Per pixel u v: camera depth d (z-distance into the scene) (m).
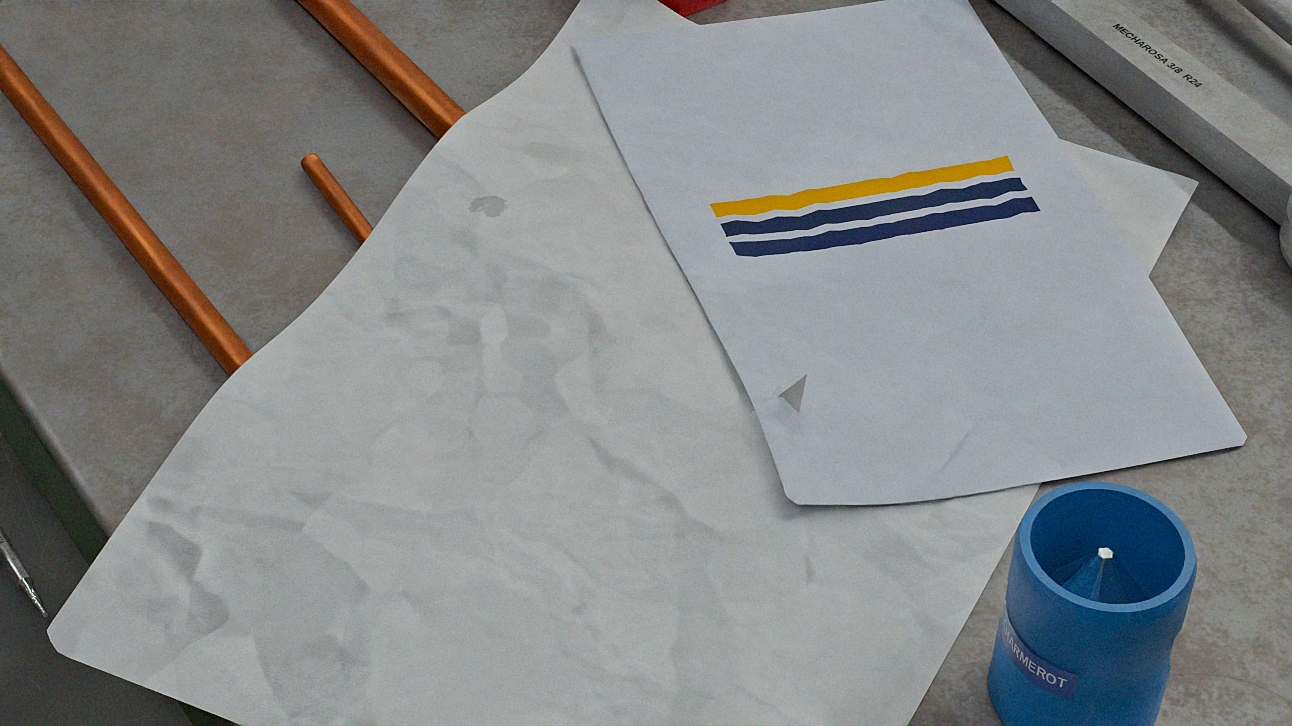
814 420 0.689
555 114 0.799
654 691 0.621
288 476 0.671
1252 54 0.839
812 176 0.782
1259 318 0.742
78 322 0.728
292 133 0.796
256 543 0.657
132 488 0.680
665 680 0.624
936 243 0.760
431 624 0.634
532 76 0.817
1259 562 0.669
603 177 0.772
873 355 0.720
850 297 0.740
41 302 0.734
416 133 0.797
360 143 0.793
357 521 0.659
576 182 0.765
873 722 0.623
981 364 0.721
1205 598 0.660
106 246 0.753
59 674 1.488
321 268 0.748
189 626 0.643
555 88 0.813
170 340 0.723
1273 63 0.836
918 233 0.763
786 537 0.663
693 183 0.776
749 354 0.705
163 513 0.668
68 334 0.724
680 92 0.812
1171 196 0.780
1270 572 0.667
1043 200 0.775
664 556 0.656
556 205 0.751
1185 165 0.794
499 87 0.816
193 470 0.675
